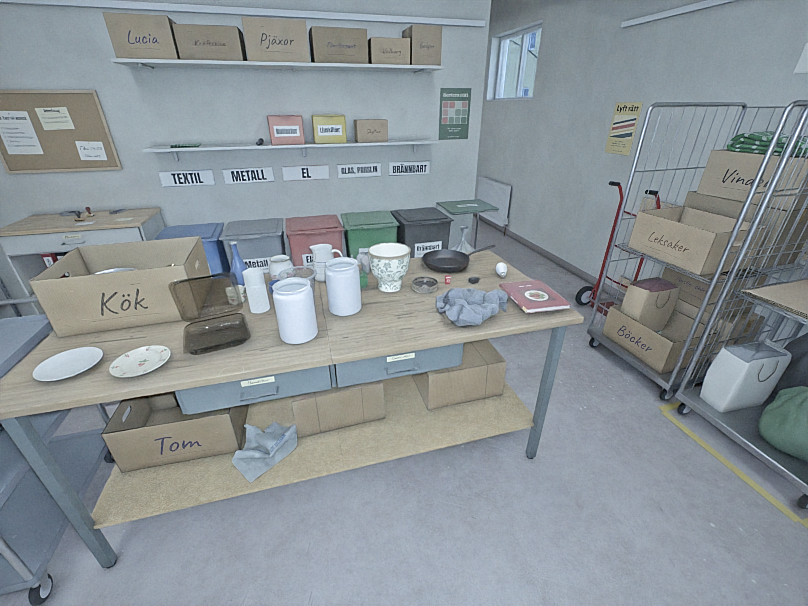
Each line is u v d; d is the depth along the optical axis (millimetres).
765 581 1466
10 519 1549
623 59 3219
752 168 2086
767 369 1940
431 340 1390
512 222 5255
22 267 2669
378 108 3183
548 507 1741
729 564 1521
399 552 1568
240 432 1770
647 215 2278
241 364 1265
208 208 3181
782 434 1784
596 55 3489
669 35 2814
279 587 1456
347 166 3324
